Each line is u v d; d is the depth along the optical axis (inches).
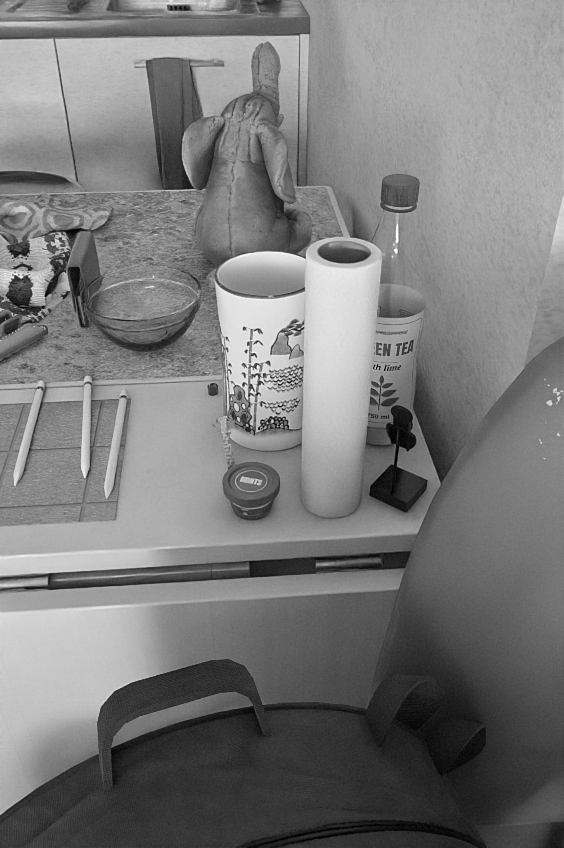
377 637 28.26
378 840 13.66
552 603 17.77
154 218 49.36
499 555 17.16
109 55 73.85
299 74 76.55
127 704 13.92
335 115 60.15
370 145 46.72
